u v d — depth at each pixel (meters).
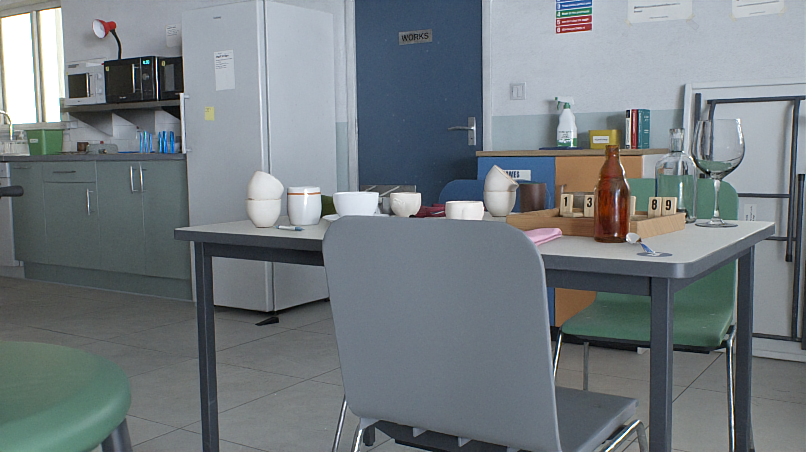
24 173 5.691
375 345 1.333
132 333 4.110
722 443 2.479
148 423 2.745
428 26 4.435
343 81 4.788
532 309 1.149
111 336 4.051
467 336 1.223
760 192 3.492
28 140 5.835
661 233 1.617
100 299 5.076
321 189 4.733
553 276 1.405
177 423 2.742
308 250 1.721
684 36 3.688
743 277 1.829
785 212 3.435
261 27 4.265
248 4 4.269
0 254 5.928
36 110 6.742
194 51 4.525
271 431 2.649
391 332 1.304
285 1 4.981
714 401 2.882
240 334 4.048
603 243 1.494
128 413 2.856
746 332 1.836
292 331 4.099
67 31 6.214
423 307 1.253
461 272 1.197
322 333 4.045
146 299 5.049
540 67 4.090
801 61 3.432
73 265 5.465
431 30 4.423
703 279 2.355
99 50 6.020
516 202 2.468
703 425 2.640
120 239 5.162
